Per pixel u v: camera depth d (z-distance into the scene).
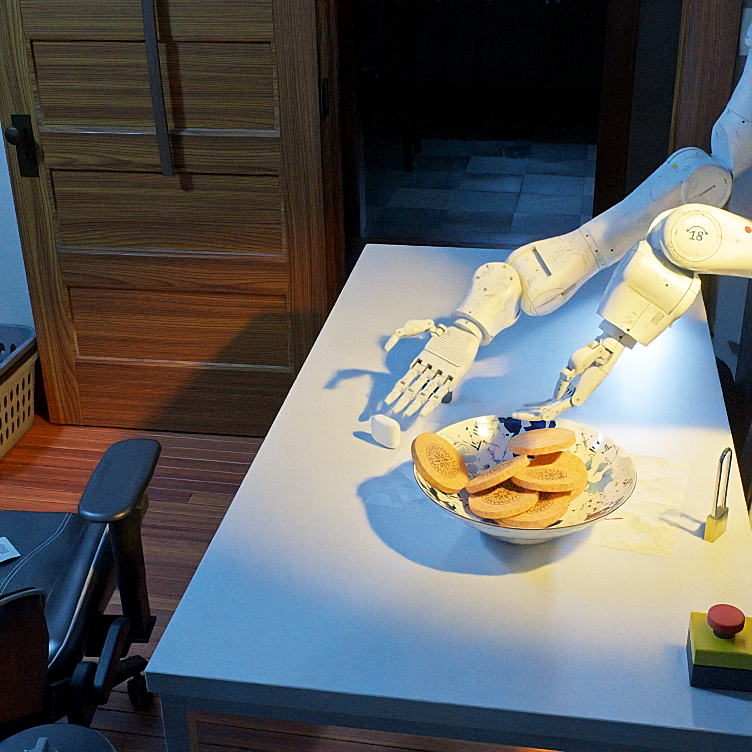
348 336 2.145
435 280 2.388
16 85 3.076
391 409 1.884
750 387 2.833
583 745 1.274
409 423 1.840
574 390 1.501
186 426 3.477
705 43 2.782
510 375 1.986
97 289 3.329
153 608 2.737
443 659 1.332
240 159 3.069
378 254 2.532
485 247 4.901
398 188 5.675
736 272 1.481
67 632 1.904
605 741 1.253
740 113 1.771
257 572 1.491
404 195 5.572
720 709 1.250
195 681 1.319
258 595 1.447
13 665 1.614
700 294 2.292
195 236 3.204
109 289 3.323
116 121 3.090
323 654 1.344
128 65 3.015
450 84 7.192
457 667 1.319
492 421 1.677
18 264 3.455
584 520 1.512
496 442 1.668
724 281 3.056
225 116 3.035
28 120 3.112
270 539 1.557
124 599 2.012
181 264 3.236
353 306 2.273
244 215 3.152
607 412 1.860
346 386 1.961
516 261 1.874
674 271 1.475
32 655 1.667
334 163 3.146
